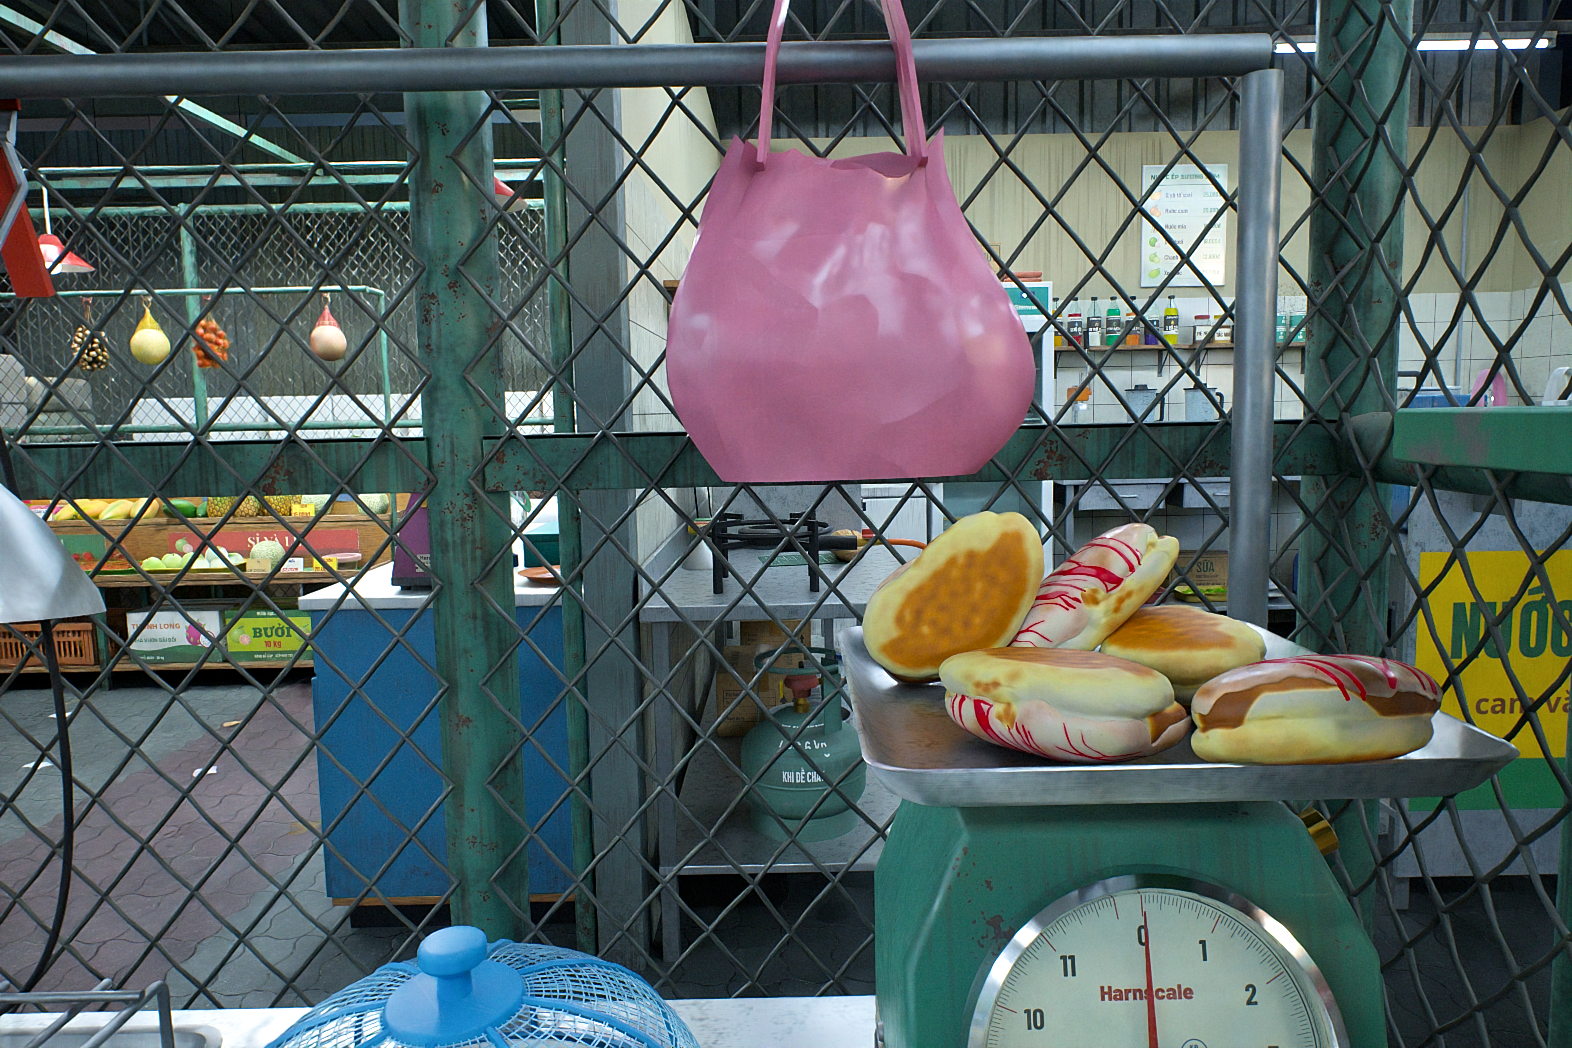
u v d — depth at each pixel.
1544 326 5.050
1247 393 0.642
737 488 0.705
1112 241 0.692
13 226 0.656
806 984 2.109
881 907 0.570
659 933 2.327
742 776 0.726
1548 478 0.515
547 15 1.963
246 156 8.265
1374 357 0.658
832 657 3.916
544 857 2.352
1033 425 0.712
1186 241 5.228
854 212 0.590
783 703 3.025
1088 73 0.625
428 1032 0.485
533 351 0.693
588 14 1.966
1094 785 0.387
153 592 5.923
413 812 2.339
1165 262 5.239
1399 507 2.394
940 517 4.764
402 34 0.672
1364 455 0.678
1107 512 5.386
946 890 0.461
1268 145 0.623
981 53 0.616
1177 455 0.714
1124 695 0.401
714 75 0.621
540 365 8.456
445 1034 0.484
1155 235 5.224
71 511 4.842
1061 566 0.556
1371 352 0.657
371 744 2.321
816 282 0.582
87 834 2.949
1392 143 0.691
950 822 0.485
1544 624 2.256
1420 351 5.307
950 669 0.465
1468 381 5.324
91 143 8.247
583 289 2.021
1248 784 0.388
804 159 0.592
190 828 2.978
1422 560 2.240
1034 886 0.460
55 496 0.704
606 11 0.670
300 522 4.769
